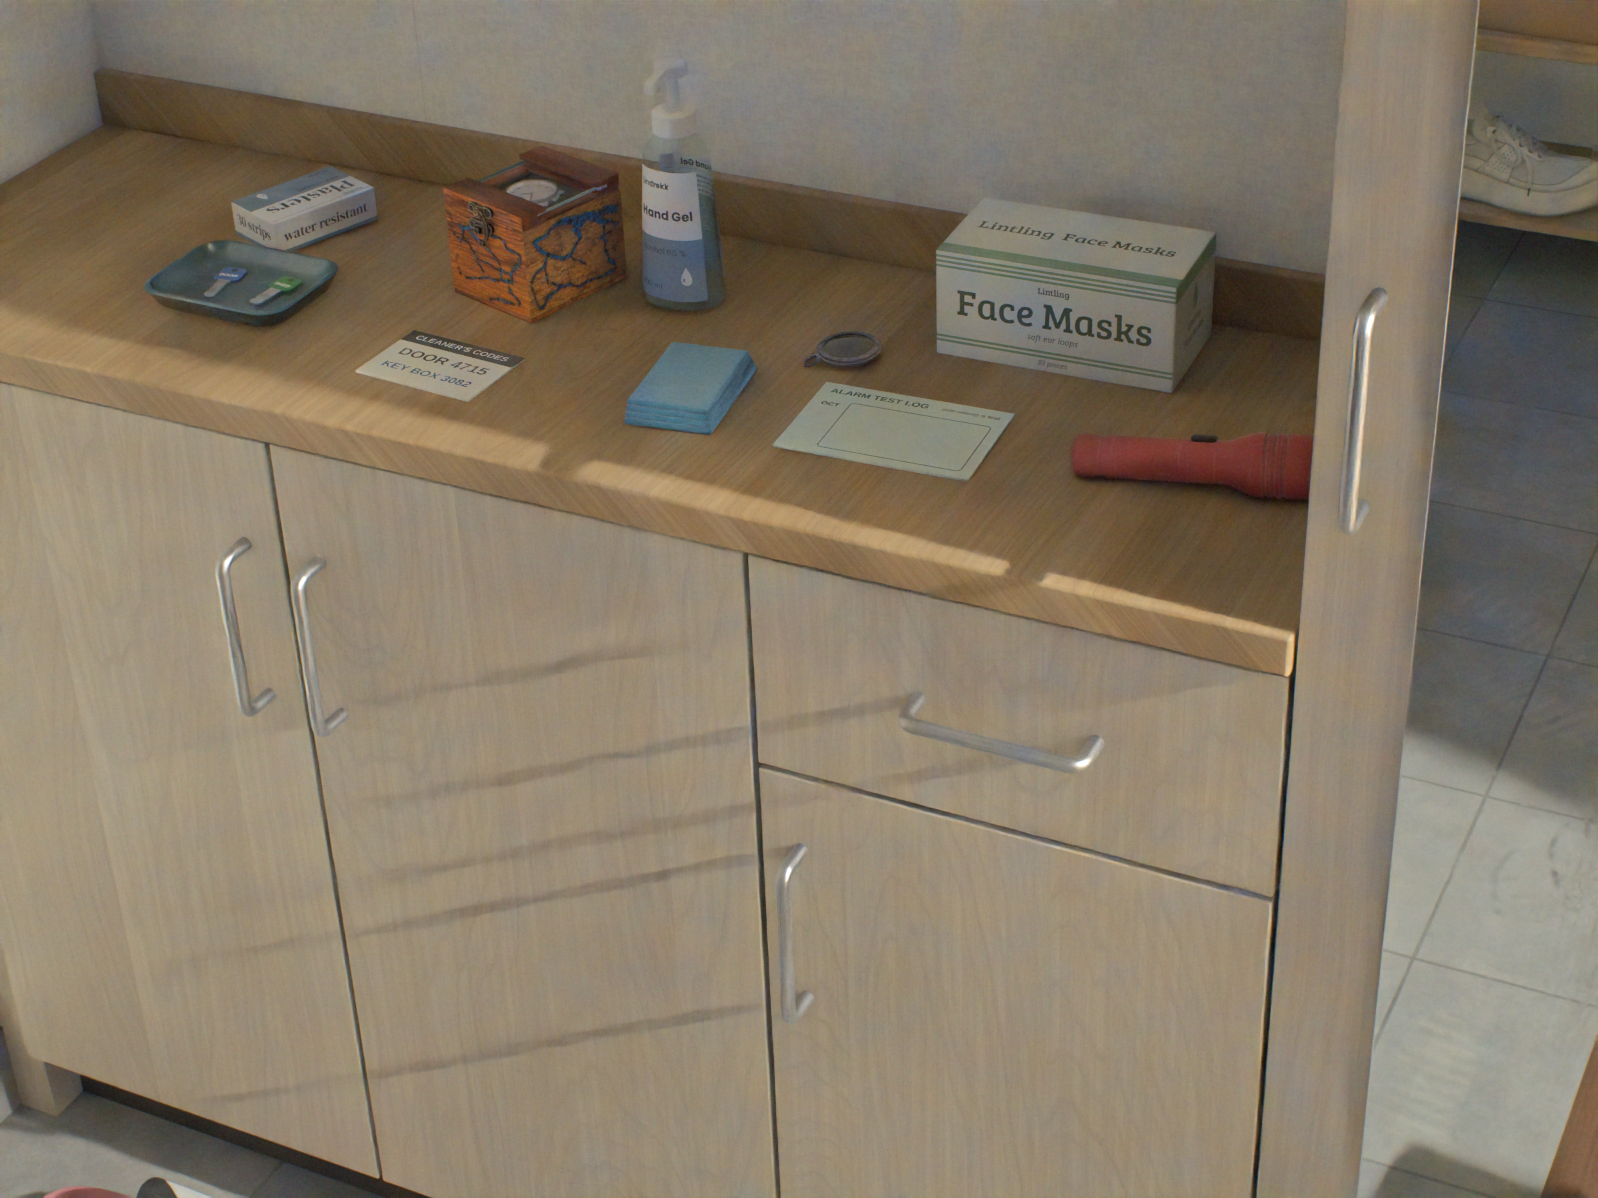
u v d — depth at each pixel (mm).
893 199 2176
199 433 2076
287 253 2203
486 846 2161
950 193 2149
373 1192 2564
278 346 2106
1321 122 1980
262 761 2233
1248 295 2058
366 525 2044
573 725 2051
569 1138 2296
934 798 1925
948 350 2052
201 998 2432
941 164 2140
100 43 2471
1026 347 2023
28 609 2271
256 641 2164
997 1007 1998
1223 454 1850
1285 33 1959
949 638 1847
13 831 2434
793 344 2079
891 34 2103
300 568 2099
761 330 2100
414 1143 2396
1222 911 1858
